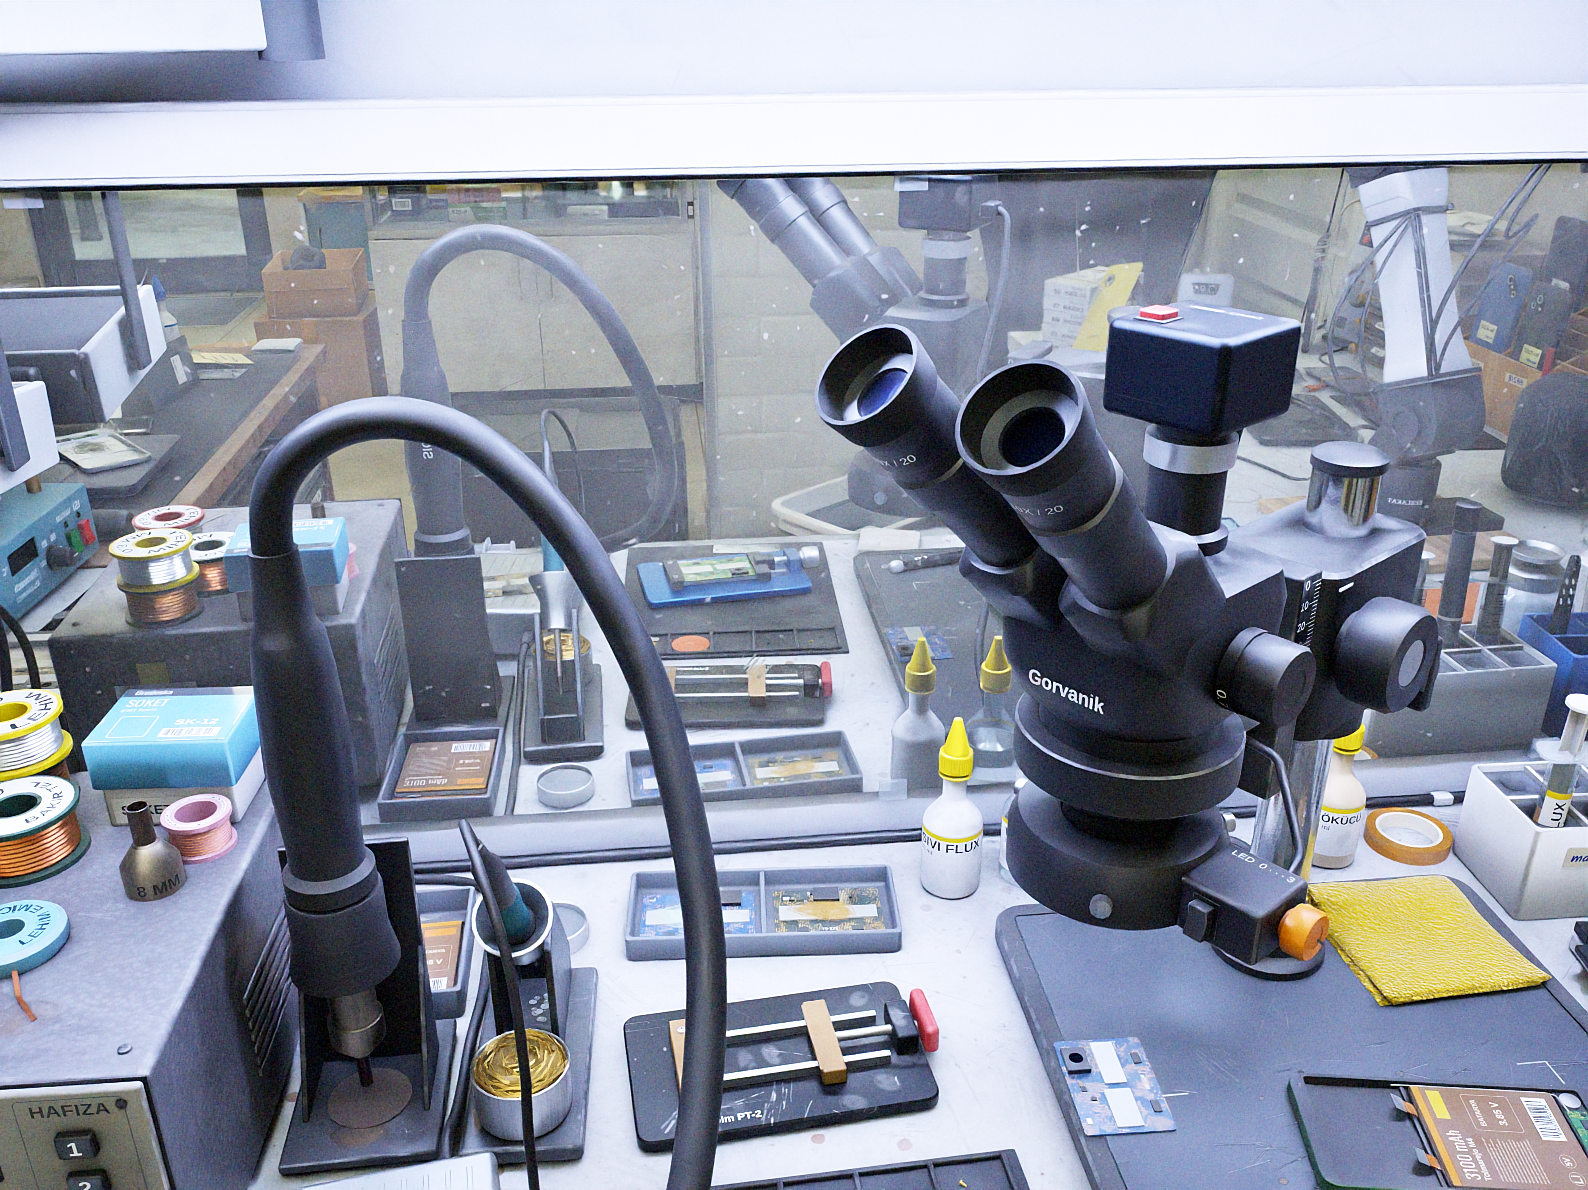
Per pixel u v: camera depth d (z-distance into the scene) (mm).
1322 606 610
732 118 681
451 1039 705
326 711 566
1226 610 520
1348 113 715
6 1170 518
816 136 689
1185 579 484
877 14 685
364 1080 658
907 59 695
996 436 427
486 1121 638
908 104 688
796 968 770
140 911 601
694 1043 527
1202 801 548
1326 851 846
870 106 686
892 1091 672
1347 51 718
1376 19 713
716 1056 526
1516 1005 716
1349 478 632
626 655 543
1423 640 607
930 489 479
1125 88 710
